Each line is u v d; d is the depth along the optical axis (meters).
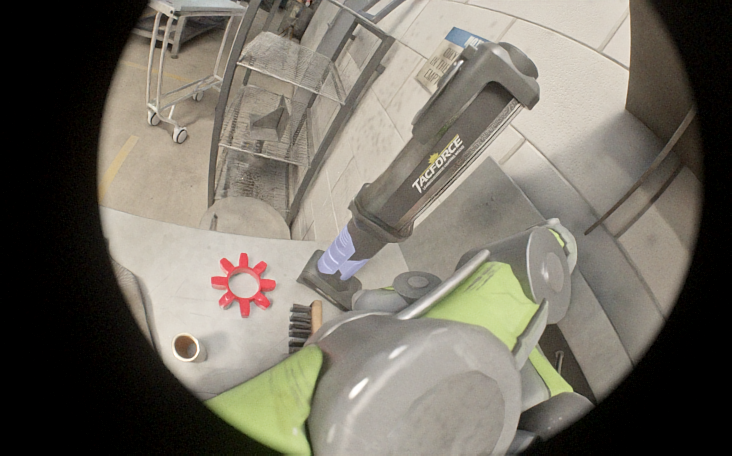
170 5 0.475
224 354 0.135
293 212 1.085
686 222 0.118
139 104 0.884
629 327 0.139
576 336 0.168
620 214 0.193
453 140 0.145
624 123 0.203
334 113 1.019
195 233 0.204
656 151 0.164
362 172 0.685
